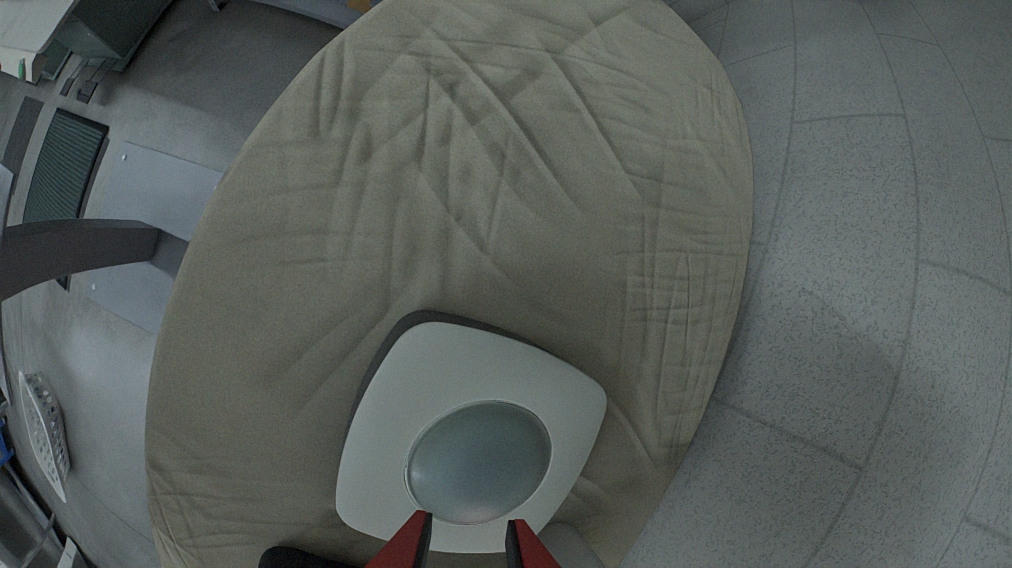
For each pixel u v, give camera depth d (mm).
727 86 212
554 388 157
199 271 127
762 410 304
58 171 421
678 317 223
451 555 197
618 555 254
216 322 134
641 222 200
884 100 207
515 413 149
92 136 512
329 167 141
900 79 162
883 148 222
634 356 215
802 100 348
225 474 143
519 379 149
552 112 171
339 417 161
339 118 138
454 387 140
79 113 417
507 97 162
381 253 156
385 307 160
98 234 433
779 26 396
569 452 166
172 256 756
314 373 154
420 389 136
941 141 113
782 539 219
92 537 520
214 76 705
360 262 153
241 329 139
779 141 381
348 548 172
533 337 188
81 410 626
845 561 144
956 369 104
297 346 149
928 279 161
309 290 147
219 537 143
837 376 241
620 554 255
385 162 149
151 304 745
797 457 248
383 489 137
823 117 312
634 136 190
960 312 110
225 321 135
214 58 687
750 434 304
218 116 743
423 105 150
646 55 184
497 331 160
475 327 150
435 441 137
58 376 549
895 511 121
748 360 342
